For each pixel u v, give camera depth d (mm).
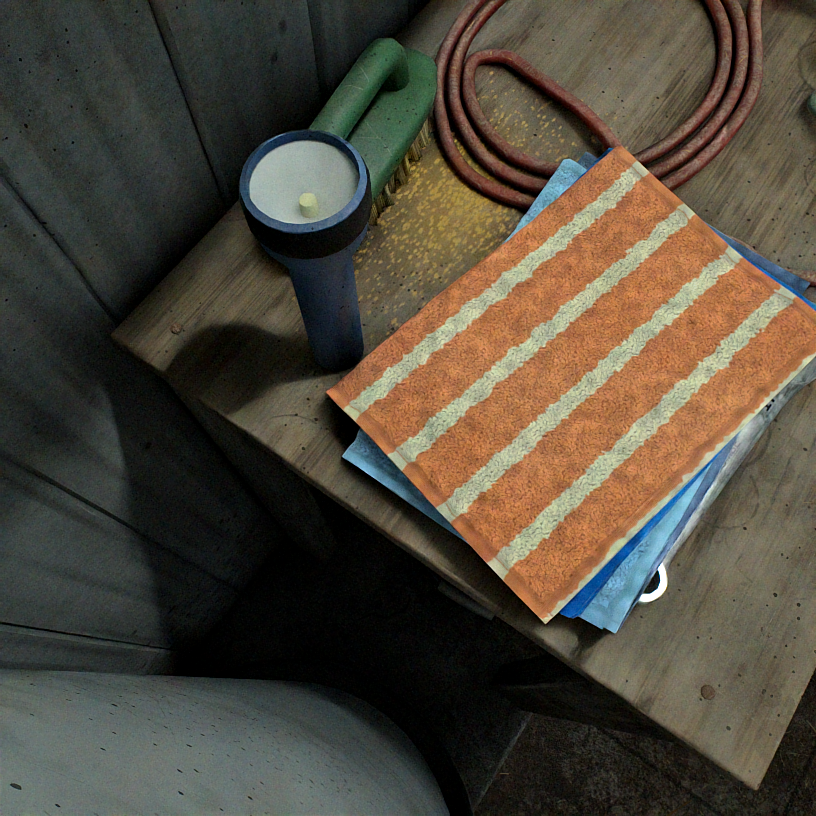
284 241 306
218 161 498
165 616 927
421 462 408
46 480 544
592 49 563
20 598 599
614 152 471
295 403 456
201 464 758
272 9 458
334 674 1116
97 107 385
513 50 564
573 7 580
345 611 1155
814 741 1199
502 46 565
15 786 130
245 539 1032
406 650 1133
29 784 134
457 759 1076
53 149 376
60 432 519
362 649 1134
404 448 411
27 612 622
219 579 1046
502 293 447
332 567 1181
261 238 314
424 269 491
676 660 399
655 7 580
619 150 471
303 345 471
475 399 422
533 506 398
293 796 246
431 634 1141
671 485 398
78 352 486
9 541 540
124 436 596
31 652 669
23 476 510
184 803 172
